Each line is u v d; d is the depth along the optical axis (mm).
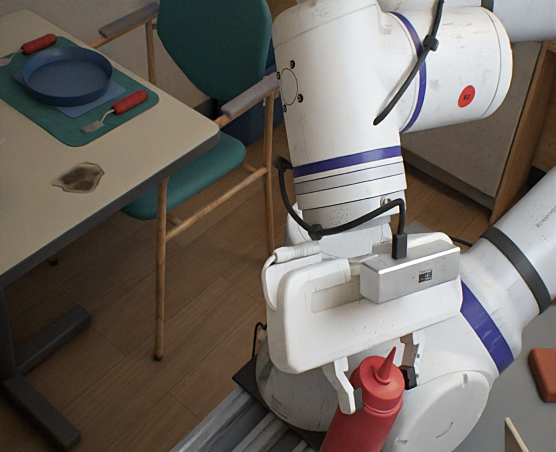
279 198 2929
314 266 628
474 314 925
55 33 2094
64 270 2522
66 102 1814
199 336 2380
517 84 2650
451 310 700
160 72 2866
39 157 1682
